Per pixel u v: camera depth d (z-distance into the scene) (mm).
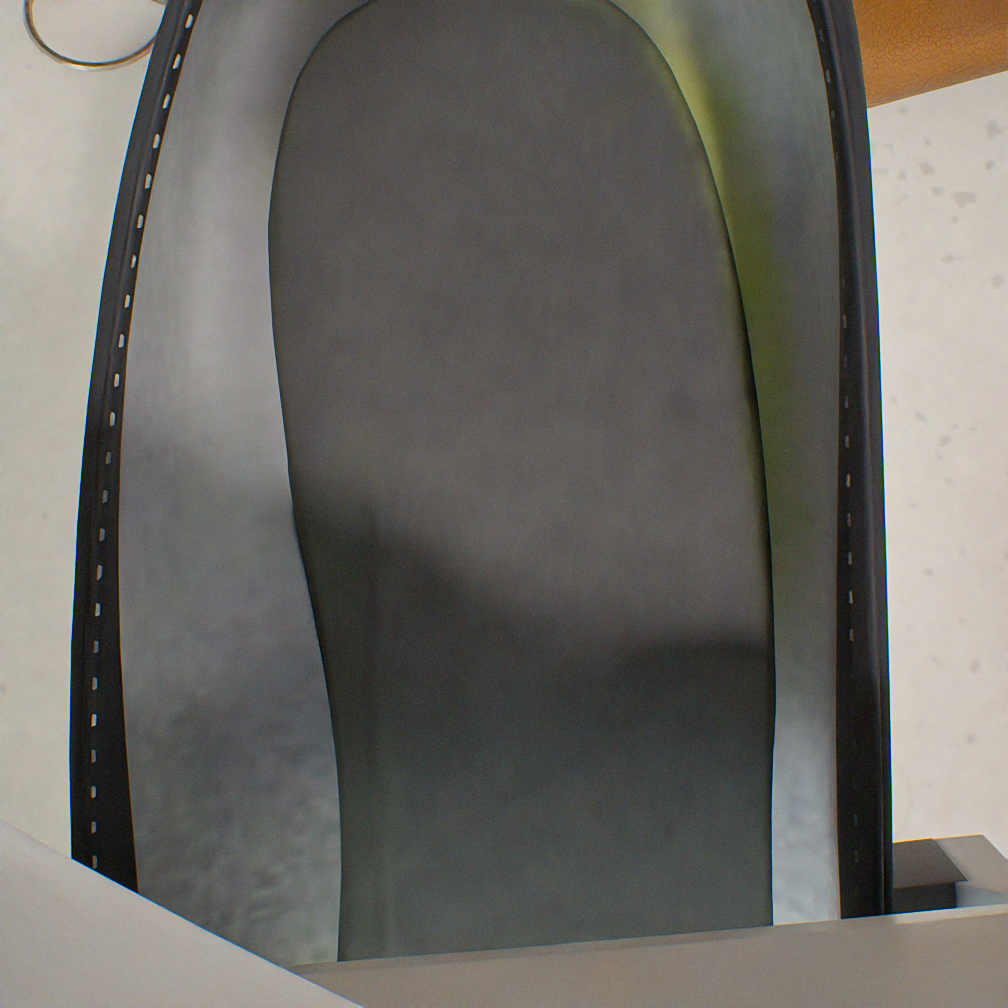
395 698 193
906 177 441
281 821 193
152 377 180
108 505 167
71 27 435
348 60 192
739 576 191
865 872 171
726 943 145
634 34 190
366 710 193
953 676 402
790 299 188
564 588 192
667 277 190
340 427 192
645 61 190
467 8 191
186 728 185
